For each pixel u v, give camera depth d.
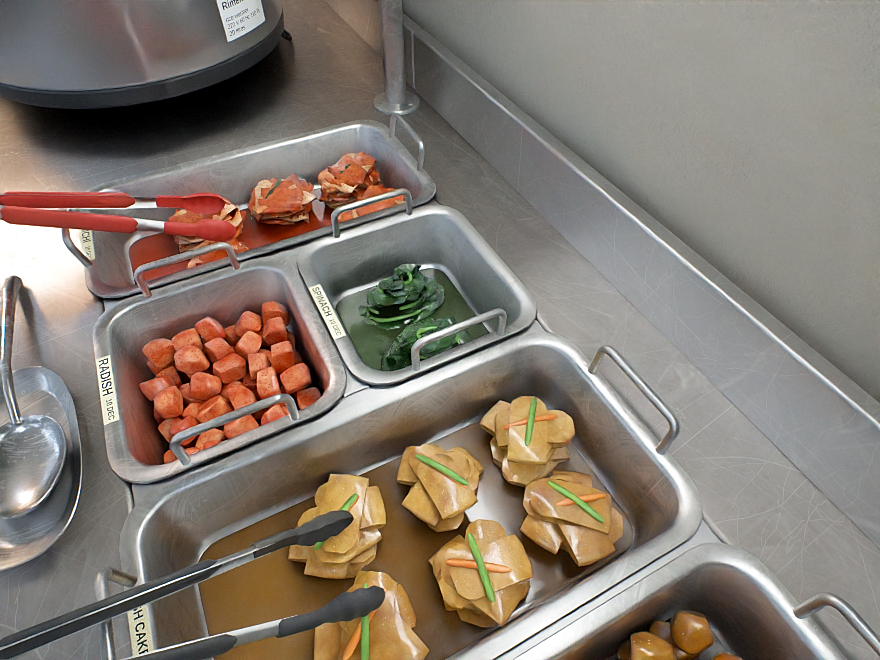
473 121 0.613
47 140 0.645
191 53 0.651
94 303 0.474
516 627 0.306
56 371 0.426
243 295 0.512
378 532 0.384
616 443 0.406
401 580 0.383
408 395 0.409
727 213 0.388
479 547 0.365
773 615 0.318
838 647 0.304
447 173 0.603
